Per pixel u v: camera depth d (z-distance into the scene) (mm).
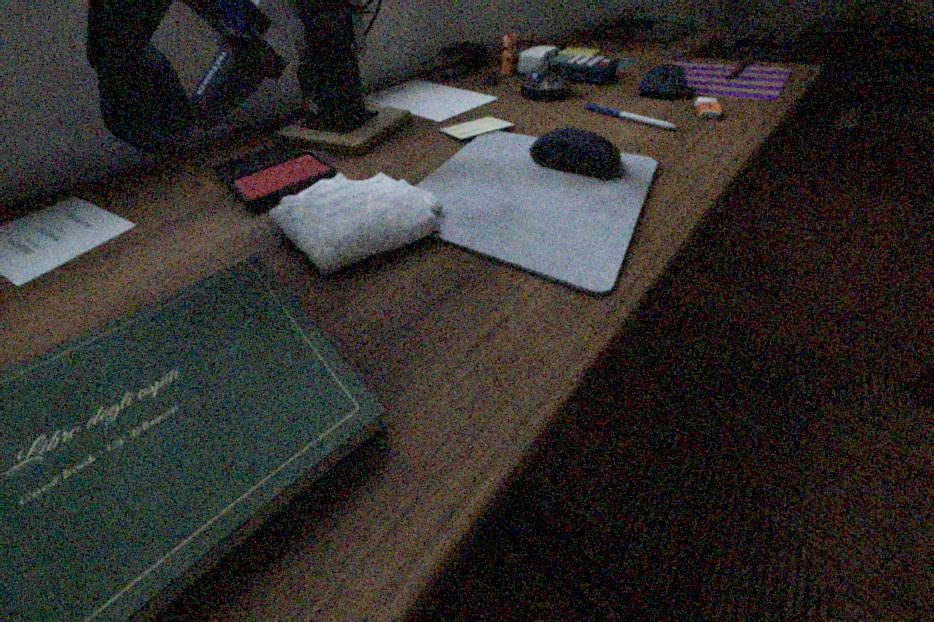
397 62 793
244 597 158
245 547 170
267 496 167
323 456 179
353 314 279
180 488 173
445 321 267
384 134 542
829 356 1025
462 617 676
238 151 548
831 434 449
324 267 306
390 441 204
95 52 257
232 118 612
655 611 669
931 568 360
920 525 386
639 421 474
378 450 200
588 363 232
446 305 279
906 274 1236
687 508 401
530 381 225
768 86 590
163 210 426
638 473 428
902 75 2066
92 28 250
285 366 221
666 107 560
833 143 1962
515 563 728
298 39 469
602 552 732
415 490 184
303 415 196
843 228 1432
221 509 165
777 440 446
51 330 289
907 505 398
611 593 467
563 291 281
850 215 1490
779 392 492
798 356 533
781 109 519
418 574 159
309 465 176
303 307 288
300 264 330
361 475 191
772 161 1867
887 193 1590
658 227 333
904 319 1106
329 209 342
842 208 1529
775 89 577
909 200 1539
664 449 445
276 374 217
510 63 748
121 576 150
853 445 440
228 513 163
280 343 235
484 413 212
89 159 508
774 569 363
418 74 819
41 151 474
